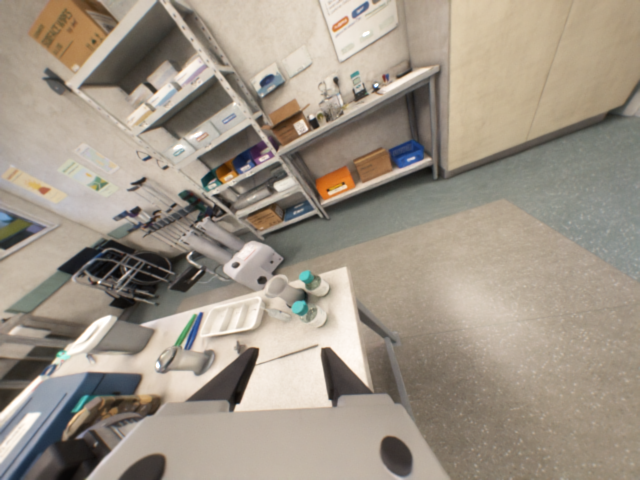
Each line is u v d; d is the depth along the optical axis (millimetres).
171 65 1249
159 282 2776
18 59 1292
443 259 1161
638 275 757
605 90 1156
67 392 421
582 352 687
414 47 1273
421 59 1253
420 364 865
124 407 381
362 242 1571
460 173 1623
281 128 1388
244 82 1448
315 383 320
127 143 1681
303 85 1481
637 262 783
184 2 1083
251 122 1337
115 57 1147
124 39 1060
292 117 1342
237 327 466
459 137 1331
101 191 2111
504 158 1517
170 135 1671
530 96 1160
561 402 635
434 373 823
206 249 1655
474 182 1482
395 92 1166
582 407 612
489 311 887
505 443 628
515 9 884
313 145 1844
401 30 1279
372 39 1297
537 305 828
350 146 1870
